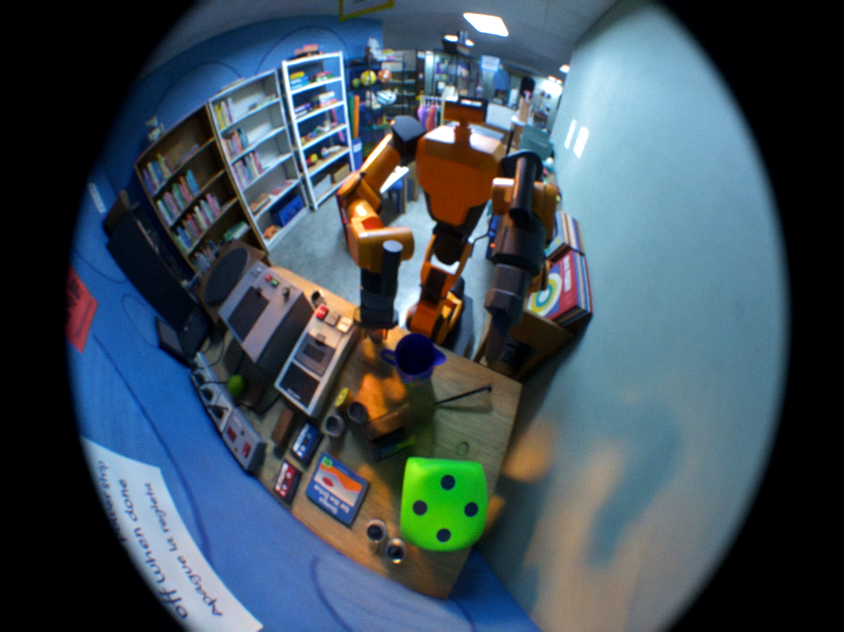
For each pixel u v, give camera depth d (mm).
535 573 310
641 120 303
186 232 881
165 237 745
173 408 236
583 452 436
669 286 267
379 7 447
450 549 253
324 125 2009
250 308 496
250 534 184
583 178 939
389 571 314
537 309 898
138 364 155
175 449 161
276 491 365
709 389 108
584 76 834
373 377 559
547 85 5177
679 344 213
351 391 536
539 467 628
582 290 690
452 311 1304
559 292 785
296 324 554
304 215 2315
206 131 704
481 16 1186
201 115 555
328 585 195
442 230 770
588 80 763
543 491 526
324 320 574
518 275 280
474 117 423
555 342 816
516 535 513
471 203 574
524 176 263
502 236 300
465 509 290
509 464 891
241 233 1527
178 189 645
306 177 1955
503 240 300
